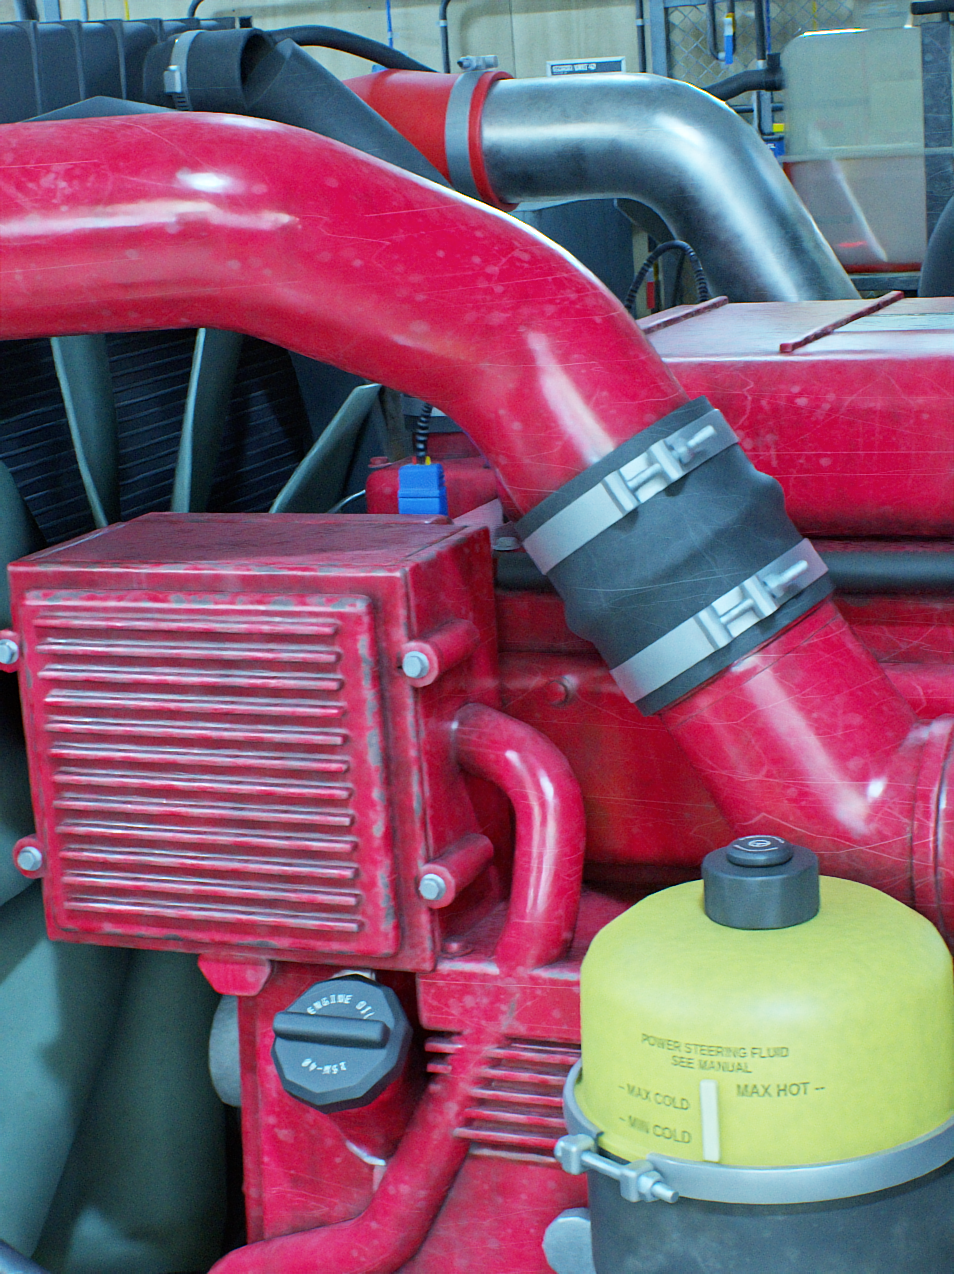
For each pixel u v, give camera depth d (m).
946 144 1.996
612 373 1.186
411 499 1.492
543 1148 1.317
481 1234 1.354
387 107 2.021
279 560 1.301
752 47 6.212
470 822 1.345
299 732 1.277
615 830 1.380
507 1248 1.349
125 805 1.327
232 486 2.079
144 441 1.945
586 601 1.193
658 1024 1.049
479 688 1.352
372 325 1.154
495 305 1.170
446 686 1.311
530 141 1.983
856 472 1.344
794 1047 1.031
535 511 1.196
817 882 1.091
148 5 6.839
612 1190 1.091
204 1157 1.804
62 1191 1.717
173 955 1.777
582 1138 1.077
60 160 1.120
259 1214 1.447
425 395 1.203
